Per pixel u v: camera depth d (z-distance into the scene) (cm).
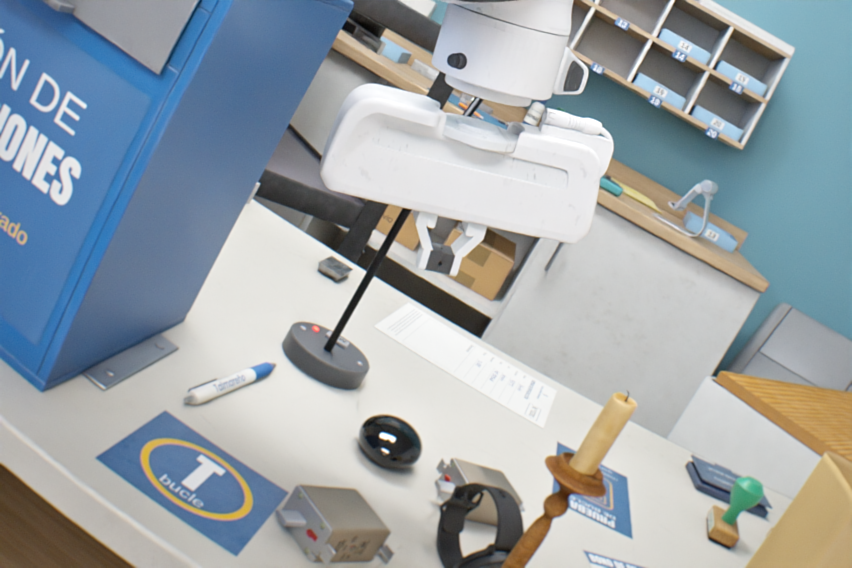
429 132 62.5
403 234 235.0
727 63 247.7
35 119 49.1
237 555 43.6
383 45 189.8
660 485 88.4
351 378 74.1
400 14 166.7
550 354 216.2
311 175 178.2
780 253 261.8
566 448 86.8
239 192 66.9
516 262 266.8
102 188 48.3
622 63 270.8
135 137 48.5
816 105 265.7
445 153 63.4
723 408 140.5
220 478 50.5
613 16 250.7
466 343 104.2
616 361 214.6
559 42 62.5
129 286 54.0
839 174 262.8
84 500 41.5
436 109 63.0
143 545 41.0
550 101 272.5
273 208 225.8
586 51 272.0
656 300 215.6
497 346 217.5
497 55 60.5
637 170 268.2
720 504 90.4
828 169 263.3
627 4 272.5
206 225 63.1
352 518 49.4
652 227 215.5
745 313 213.3
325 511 48.6
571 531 68.2
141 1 48.8
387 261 269.9
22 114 49.2
